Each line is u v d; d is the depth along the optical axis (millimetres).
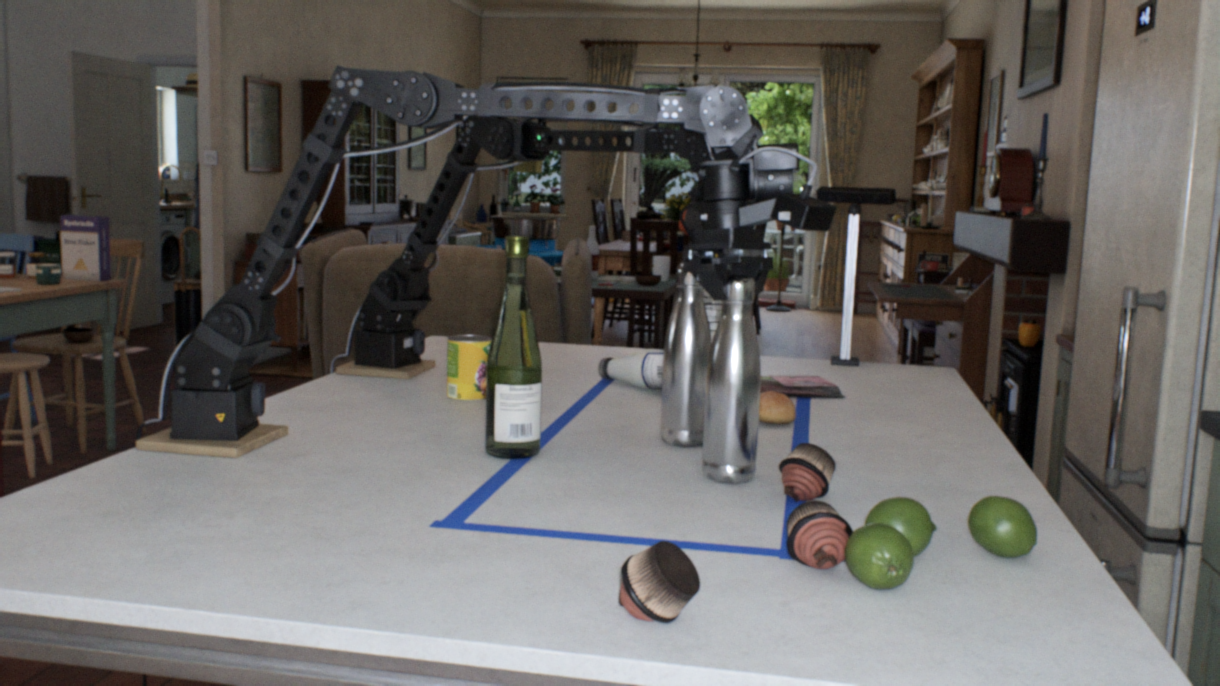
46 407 5612
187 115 11119
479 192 11773
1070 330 3545
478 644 891
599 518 1232
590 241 5838
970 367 4956
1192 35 1736
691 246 1359
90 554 1063
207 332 1447
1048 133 3890
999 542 1123
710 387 1383
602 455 1516
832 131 10940
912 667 873
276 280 1531
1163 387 1786
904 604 1005
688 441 1572
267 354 7235
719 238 1348
